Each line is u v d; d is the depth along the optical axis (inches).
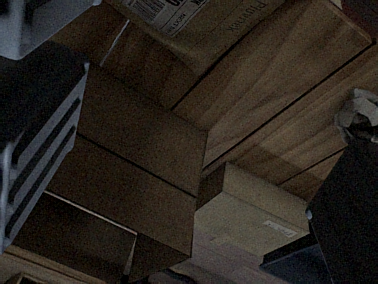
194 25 18.46
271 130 24.46
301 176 27.47
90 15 20.23
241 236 29.73
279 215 27.16
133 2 17.46
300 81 21.19
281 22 18.71
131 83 23.41
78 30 21.09
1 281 73.35
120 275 25.21
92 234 25.15
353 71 20.13
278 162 26.73
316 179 27.45
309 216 2.94
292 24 18.70
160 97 23.90
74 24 20.84
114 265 25.23
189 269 72.44
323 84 21.08
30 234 23.07
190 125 24.95
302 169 26.87
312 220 2.91
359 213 2.39
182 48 20.03
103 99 21.58
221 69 21.47
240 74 21.51
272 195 27.94
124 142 20.93
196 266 70.85
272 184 28.62
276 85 21.68
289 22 18.64
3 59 2.02
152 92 23.69
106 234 25.67
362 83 20.61
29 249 22.76
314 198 2.92
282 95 22.15
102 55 22.14
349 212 2.44
